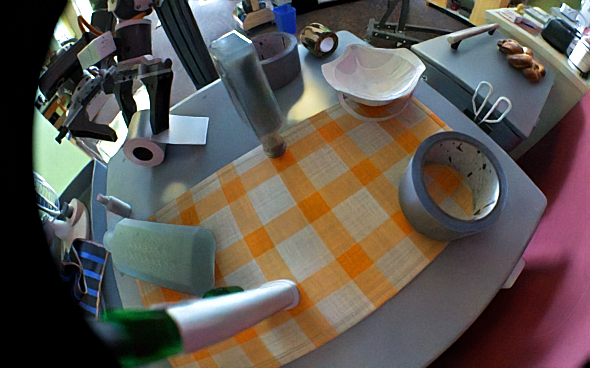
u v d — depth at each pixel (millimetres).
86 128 126
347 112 278
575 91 579
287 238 189
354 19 2359
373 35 1928
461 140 196
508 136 443
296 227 195
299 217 201
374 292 163
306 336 137
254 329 134
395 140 256
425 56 544
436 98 305
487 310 257
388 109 284
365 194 217
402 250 186
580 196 258
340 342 137
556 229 270
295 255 180
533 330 133
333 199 213
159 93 187
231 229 188
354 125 267
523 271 269
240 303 75
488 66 540
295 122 270
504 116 429
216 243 178
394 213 207
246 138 254
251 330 133
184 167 225
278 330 137
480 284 164
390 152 247
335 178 226
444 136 197
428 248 187
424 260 180
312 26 323
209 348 112
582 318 80
